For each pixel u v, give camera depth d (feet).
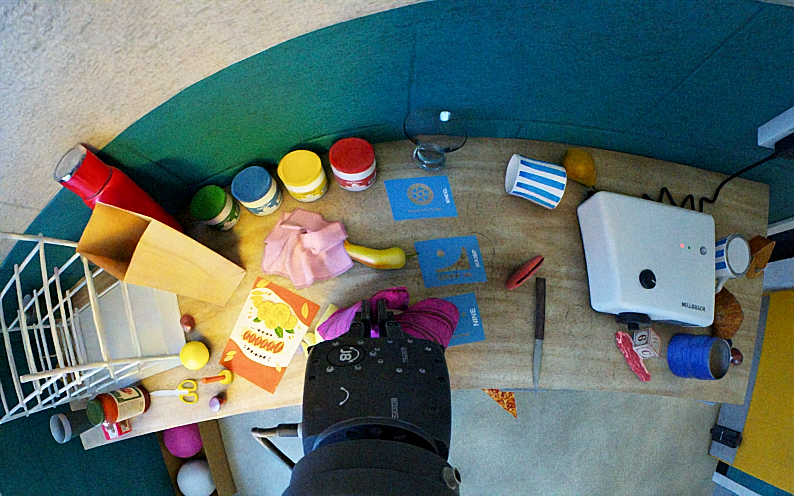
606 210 0.496
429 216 1.108
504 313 1.248
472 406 3.865
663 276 0.488
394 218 1.180
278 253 1.411
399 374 0.511
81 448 3.640
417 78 0.399
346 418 0.492
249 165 1.111
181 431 4.793
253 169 1.036
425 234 1.179
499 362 1.397
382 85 0.475
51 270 1.516
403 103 0.573
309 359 0.612
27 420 2.781
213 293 1.548
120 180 0.801
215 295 1.580
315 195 1.179
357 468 0.350
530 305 1.158
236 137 0.831
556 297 1.060
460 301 1.312
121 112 0.451
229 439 5.460
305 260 1.415
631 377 1.027
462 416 3.990
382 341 0.582
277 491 5.676
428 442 0.431
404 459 0.354
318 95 0.567
